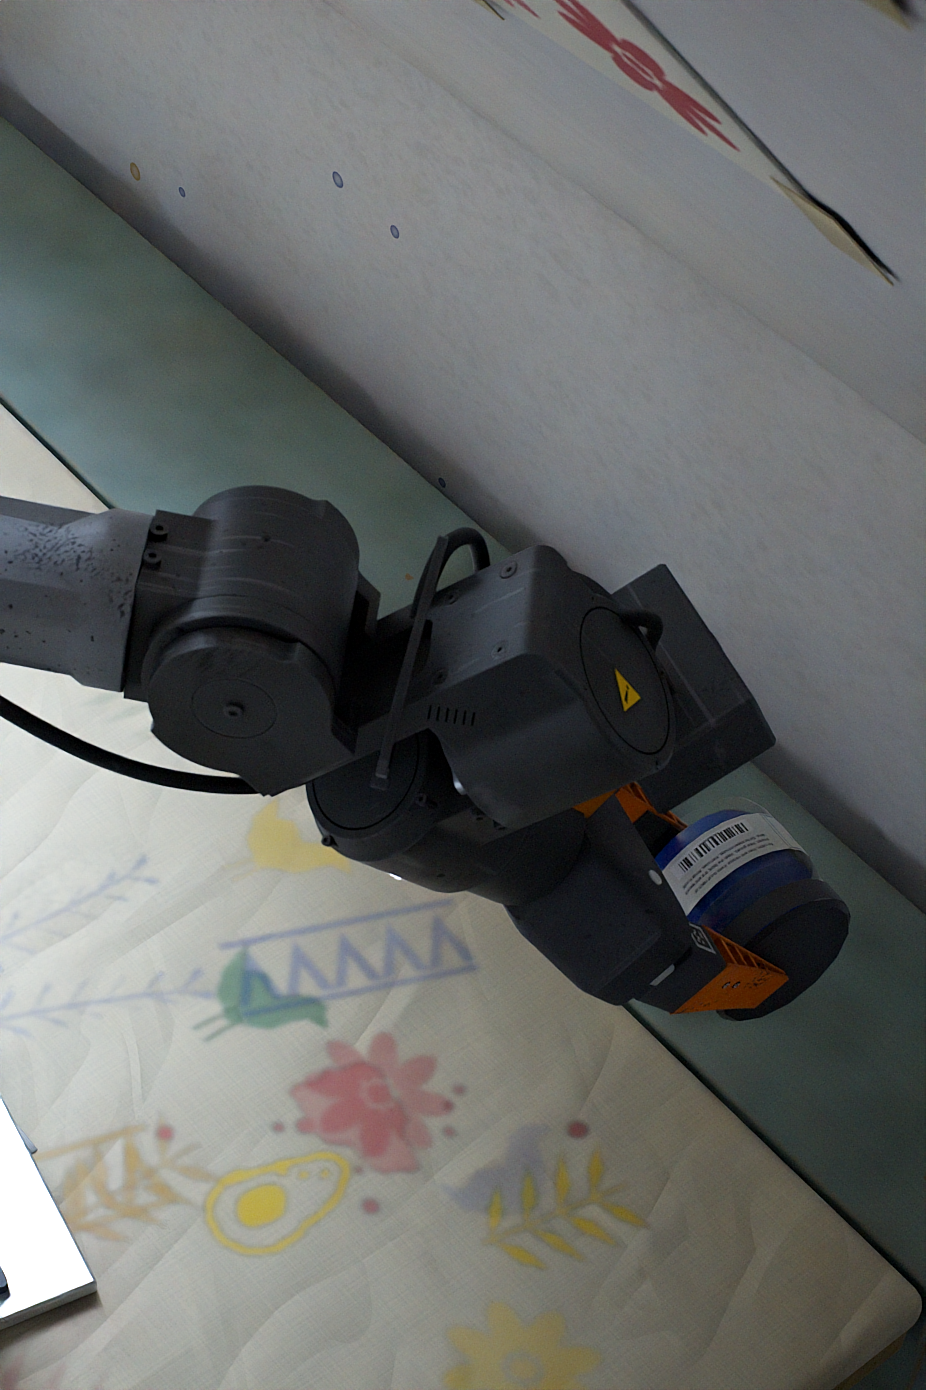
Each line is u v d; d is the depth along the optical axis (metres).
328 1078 1.156
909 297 0.713
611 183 1.086
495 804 0.819
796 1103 1.164
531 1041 1.175
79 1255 1.079
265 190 1.468
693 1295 1.091
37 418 1.444
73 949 1.197
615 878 0.891
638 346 1.258
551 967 1.204
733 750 0.867
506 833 0.848
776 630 1.274
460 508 1.457
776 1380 1.066
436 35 1.042
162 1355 1.060
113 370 1.474
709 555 1.290
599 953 0.899
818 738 1.286
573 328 1.294
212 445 1.436
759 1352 1.074
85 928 1.205
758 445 1.219
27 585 0.785
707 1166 1.135
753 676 1.307
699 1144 1.142
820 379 1.161
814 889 0.986
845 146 0.560
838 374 1.127
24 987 1.181
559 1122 1.147
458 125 1.292
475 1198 1.118
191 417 1.451
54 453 1.432
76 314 1.506
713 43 0.563
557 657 0.786
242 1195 1.114
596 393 1.303
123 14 1.504
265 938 1.207
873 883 1.251
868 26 0.429
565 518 1.378
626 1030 1.182
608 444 1.315
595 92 0.818
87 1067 1.154
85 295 1.518
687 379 1.239
